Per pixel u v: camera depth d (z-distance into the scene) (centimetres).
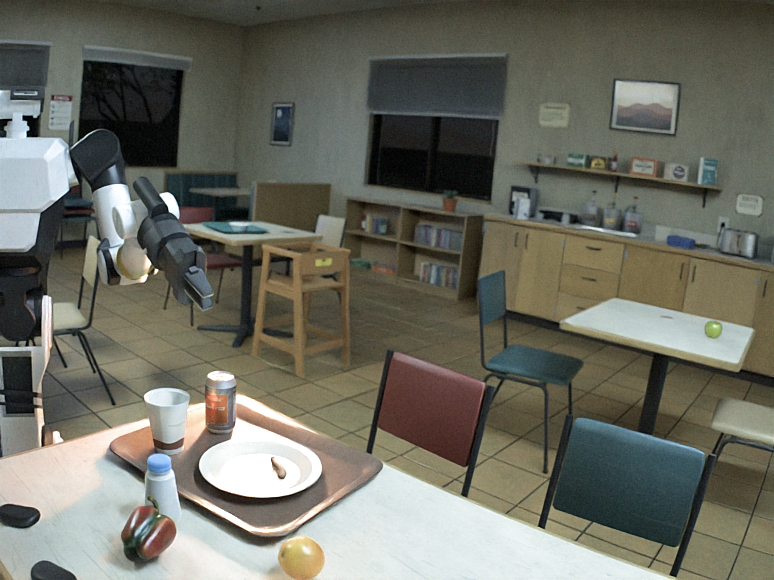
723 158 463.5
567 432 136.2
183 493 98.9
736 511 242.0
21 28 578.7
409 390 167.0
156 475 91.6
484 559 92.9
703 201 474.2
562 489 135.7
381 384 173.4
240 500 102.7
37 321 135.7
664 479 123.2
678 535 120.2
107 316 447.3
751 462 290.7
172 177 773.7
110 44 674.2
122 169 138.4
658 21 481.0
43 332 133.8
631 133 511.9
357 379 376.1
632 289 471.0
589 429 133.3
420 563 90.9
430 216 655.2
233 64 822.7
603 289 486.6
